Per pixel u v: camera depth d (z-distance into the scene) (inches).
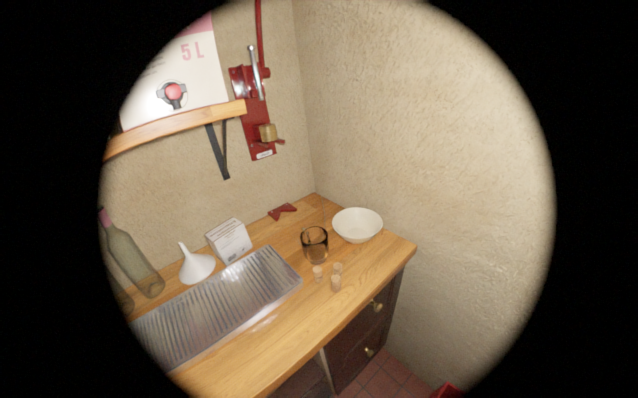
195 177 23.40
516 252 15.74
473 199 17.19
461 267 20.96
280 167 30.94
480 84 12.97
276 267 22.90
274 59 24.03
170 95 10.11
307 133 31.86
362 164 25.90
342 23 18.81
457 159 16.87
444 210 19.93
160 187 21.10
